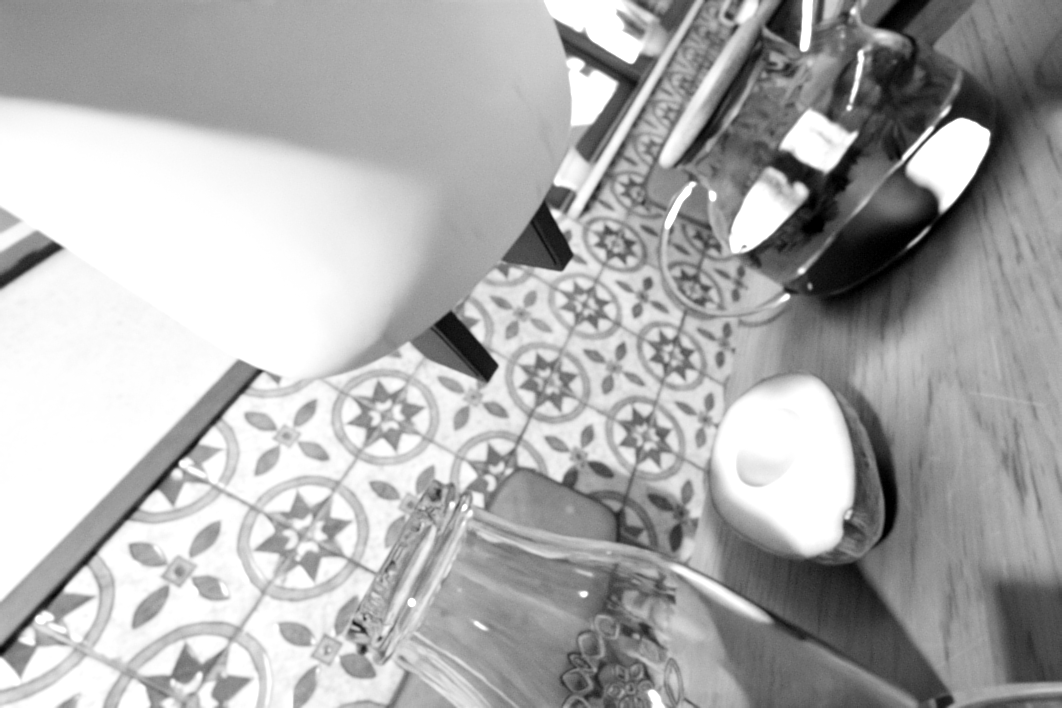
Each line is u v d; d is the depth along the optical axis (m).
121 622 0.582
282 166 0.051
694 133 0.261
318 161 0.052
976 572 0.144
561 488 0.655
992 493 0.152
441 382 0.849
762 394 0.228
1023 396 0.159
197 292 0.058
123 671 0.563
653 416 0.949
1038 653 0.123
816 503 0.168
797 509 0.175
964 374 0.182
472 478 0.788
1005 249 0.195
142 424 0.683
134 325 0.740
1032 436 0.150
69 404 0.668
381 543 0.704
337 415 0.769
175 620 0.597
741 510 0.201
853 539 0.154
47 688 0.540
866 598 0.171
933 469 0.173
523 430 0.853
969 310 0.195
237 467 0.694
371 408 0.791
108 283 0.757
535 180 0.073
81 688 0.548
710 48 1.771
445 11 0.055
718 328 1.114
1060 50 0.227
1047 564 0.130
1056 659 0.119
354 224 0.057
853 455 0.164
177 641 0.589
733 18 1.623
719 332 1.109
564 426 0.881
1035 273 0.178
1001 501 0.148
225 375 0.734
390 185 0.057
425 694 0.496
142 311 0.753
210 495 0.668
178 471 0.670
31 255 0.724
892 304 0.239
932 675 0.141
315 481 0.716
